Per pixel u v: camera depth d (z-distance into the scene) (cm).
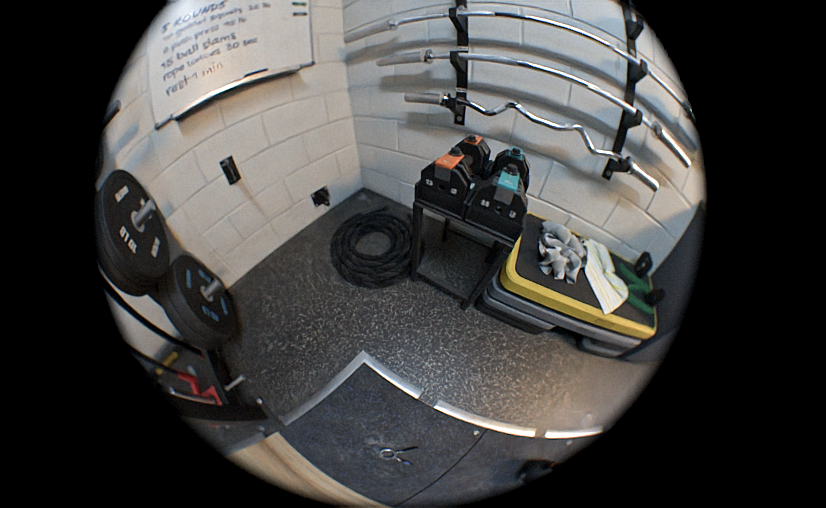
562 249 43.7
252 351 45.3
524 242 54.8
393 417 32.0
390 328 64.6
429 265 89.8
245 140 62.4
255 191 76.7
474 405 32.9
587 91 28.6
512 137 60.5
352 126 116.2
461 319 65.4
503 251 39.7
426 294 77.0
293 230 106.8
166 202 31.1
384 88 84.7
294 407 29.3
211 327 29.3
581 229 53.7
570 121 40.0
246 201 73.7
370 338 60.9
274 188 86.3
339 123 106.5
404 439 23.1
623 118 20.7
